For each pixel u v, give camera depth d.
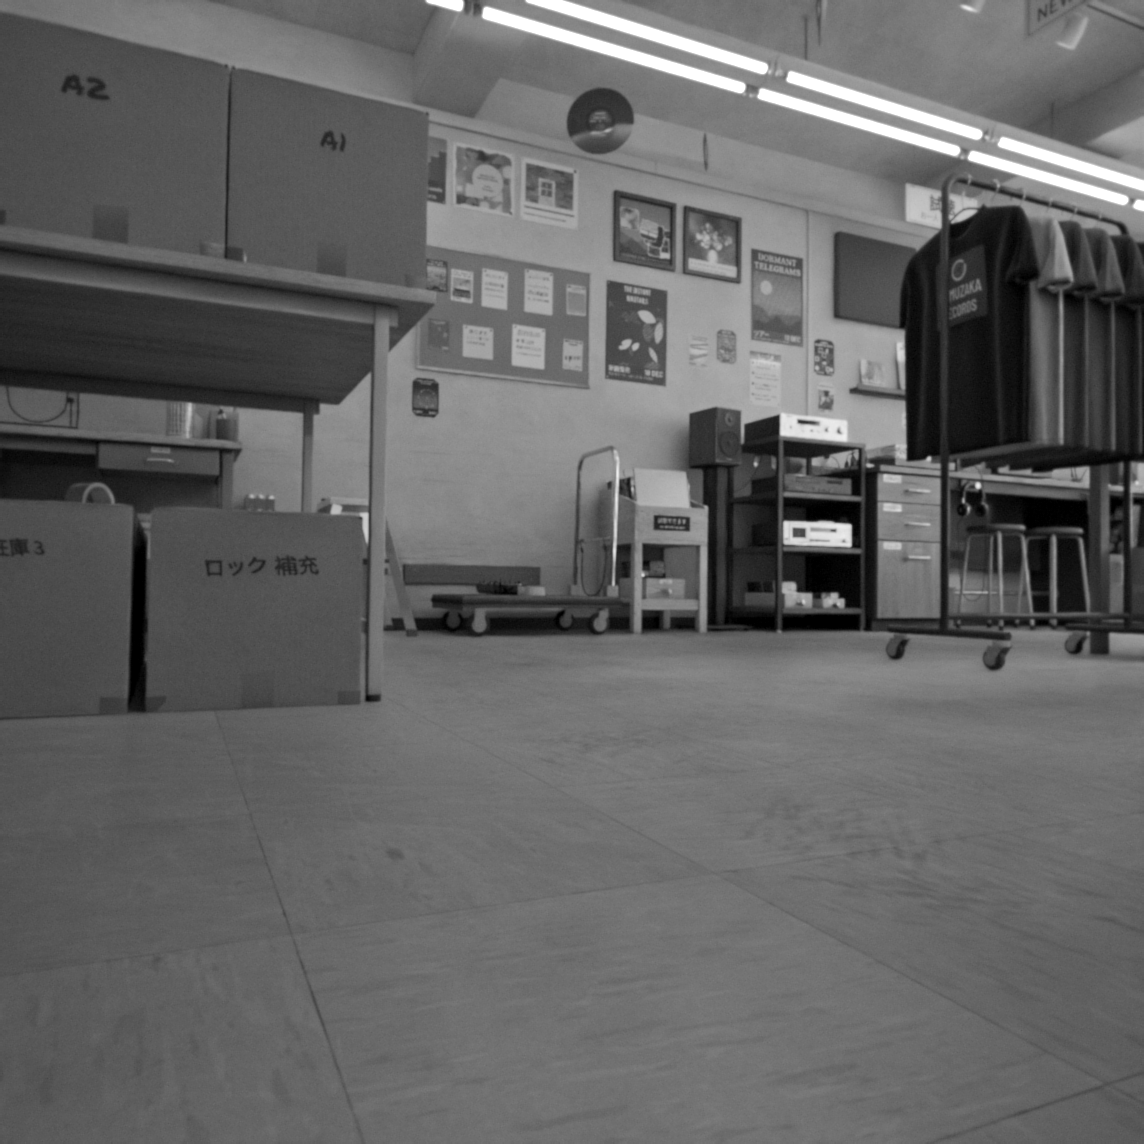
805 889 0.626
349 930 0.541
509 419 4.313
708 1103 0.364
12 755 1.065
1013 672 2.353
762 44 4.034
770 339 4.965
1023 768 1.067
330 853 0.694
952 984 0.477
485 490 4.255
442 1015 0.435
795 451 4.741
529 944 0.523
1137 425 2.617
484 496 4.252
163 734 1.225
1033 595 5.504
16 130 1.356
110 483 3.594
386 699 1.629
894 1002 0.456
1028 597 5.029
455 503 4.192
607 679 2.036
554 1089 0.373
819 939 0.536
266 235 1.504
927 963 0.504
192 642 1.448
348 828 0.766
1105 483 3.123
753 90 3.797
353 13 3.853
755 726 1.367
